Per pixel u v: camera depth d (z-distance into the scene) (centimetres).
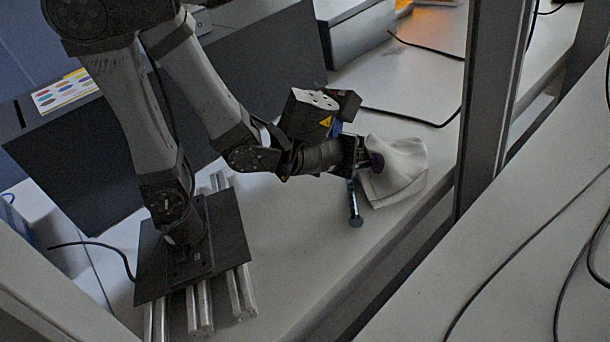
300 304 49.7
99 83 38.3
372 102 87.5
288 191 68.7
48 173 60.1
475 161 60.4
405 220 58.8
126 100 40.1
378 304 72.3
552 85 214.9
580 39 86.6
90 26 34.3
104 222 70.1
